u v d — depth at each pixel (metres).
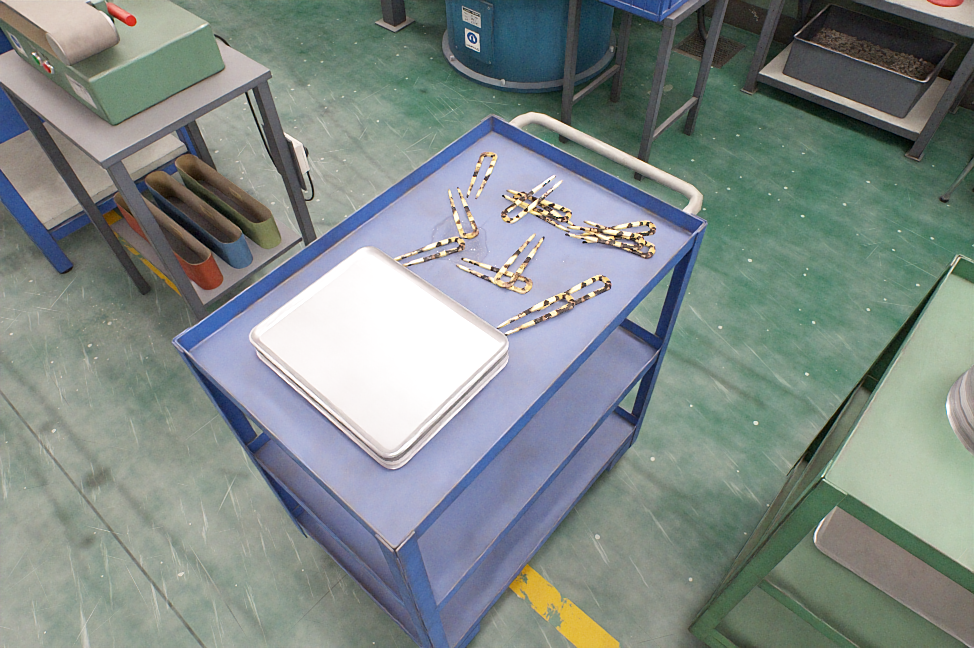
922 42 2.574
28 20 1.262
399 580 0.869
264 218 1.918
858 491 0.824
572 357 0.959
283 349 0.936
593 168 1.168
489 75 2.849
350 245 1.110
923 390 0.910
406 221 1.142
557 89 2.831
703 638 1.358
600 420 1.238
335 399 0.883
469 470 0.818
